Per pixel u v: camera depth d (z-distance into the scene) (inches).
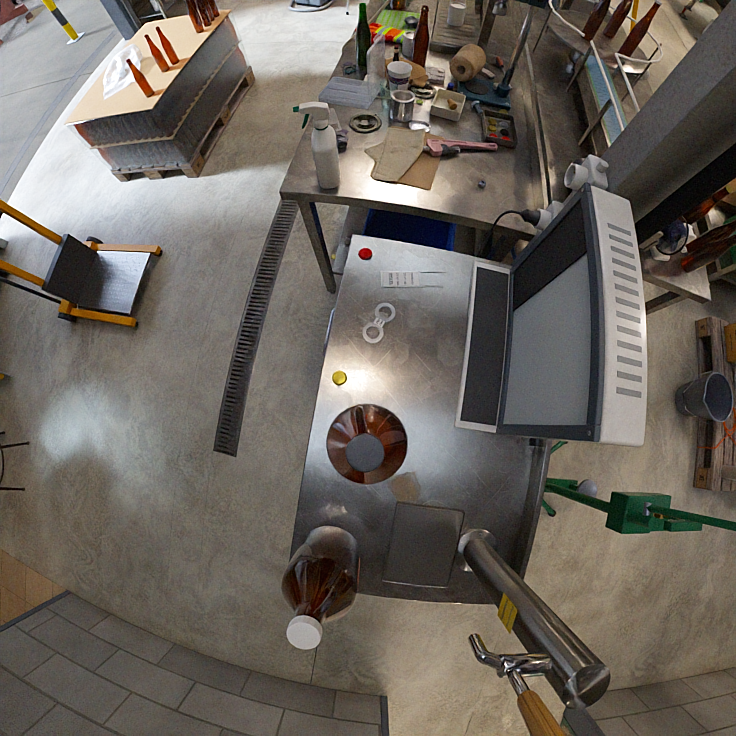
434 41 34.91
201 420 59.59
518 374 22.58
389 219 57.95
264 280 64.66
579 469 58.02
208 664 47.80
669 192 14.24
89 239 62.16
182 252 66.09
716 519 17.00
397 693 49.33
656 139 11.73
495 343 25.55
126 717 30.03
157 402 60.09
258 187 69.02
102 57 86.28
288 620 52.58
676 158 11.90
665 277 29.75
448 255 27.41
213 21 52.84
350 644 51.72
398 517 23.04
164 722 31.76
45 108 81.18
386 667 50.66
